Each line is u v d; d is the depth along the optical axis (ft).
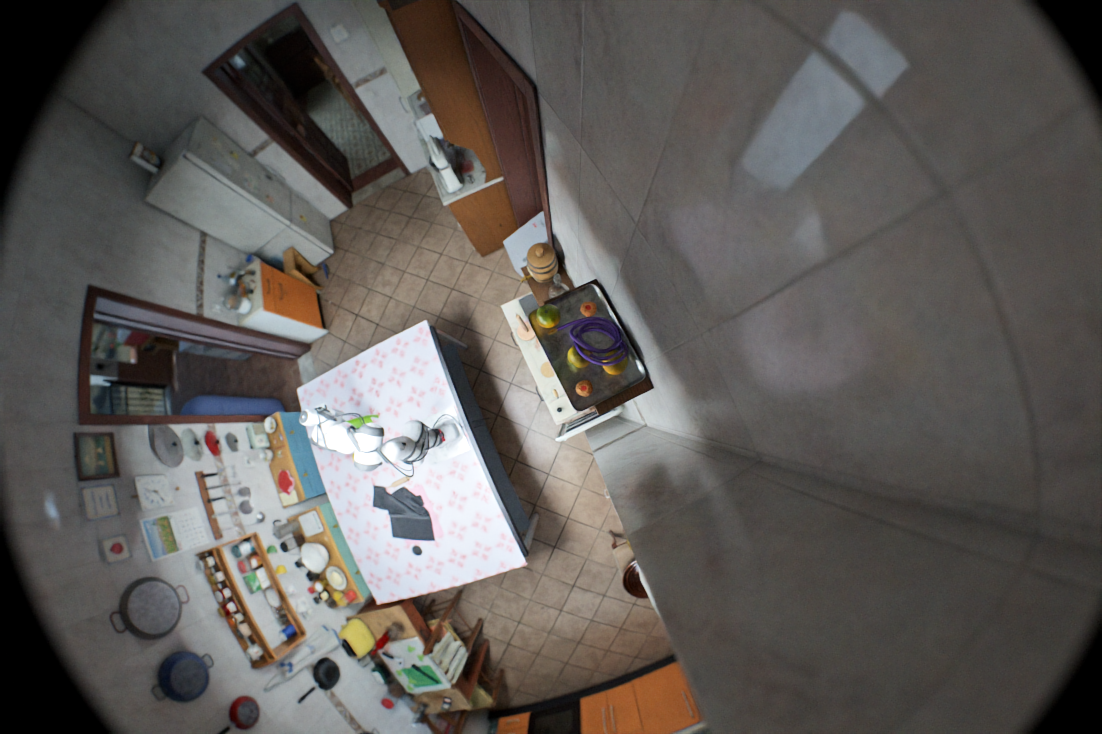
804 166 0.579
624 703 5.873
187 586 2.313
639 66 0.875
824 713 0.272
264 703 2.182
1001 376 0.296
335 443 3.162
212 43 2.224
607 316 3.042
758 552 0.854
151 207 3.220
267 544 4.361
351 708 3.537
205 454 3.841
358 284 8.907
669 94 0.849
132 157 2.261
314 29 3.517
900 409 0.584
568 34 1.095
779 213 0.741
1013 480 0.277
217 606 2.626
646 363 2.860
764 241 0.858
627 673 7.096
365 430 3.328
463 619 6.818
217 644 2.200
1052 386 0.190
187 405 4.974
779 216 0.747
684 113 0.849
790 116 0.528
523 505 7.947
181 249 4.169
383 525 5.344
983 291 0.298
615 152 1.440
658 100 0.917
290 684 2.871
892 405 0.608
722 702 0.414
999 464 0.314
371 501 5.414
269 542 4.434
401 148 8.295
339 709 3.303
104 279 2.152
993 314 0.289
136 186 2.717
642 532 1.414
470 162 6.177
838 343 0.740
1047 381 0.199
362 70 5.187
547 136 2.261
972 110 0.177
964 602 0.253
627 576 6.123
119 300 2.484
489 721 6.442
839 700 0.278
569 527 7.855
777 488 1.153
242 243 6.127
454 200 6.113
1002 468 0.306
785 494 1.077
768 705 0.354
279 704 2.397
